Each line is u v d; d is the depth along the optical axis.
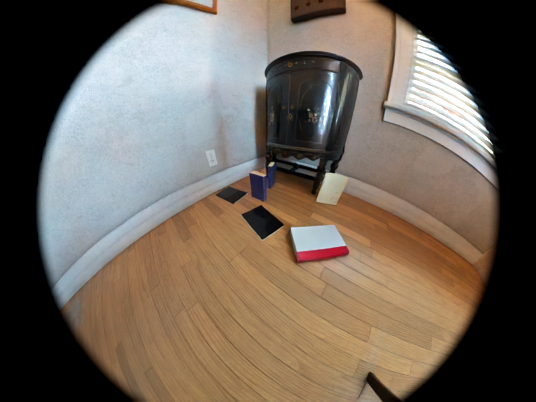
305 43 0.323
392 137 0.394
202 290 0.301
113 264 0.282
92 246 0.205
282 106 0.464
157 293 0.260
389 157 0.463
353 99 0.367
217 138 0.632
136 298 0.220
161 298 0.251
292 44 0.360
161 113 0.322
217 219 0.564
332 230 0.461
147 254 0.371
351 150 0.612
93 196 0.194
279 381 0.117
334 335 0.194
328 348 0.170
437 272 0.205
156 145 0.379
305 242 0.419
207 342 0.185
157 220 0.508
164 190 0.506
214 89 0.441
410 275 0.260
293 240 0.448
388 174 0.513
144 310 0.201
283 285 0.325
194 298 0.277
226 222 0.548
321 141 0.502
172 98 0.320
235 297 0.295
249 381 0.116
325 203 0.668
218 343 0.188
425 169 0.319
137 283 0.263
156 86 0.232
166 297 0.259
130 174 0.327
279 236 0.481
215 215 0.589
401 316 0.166
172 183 0.530
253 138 0.871
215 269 0.363
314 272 0.353
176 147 0.465
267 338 0.208
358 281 0.305
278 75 0.372
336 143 0.516
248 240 0.466
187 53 0.218
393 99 0.271
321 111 0.403
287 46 0.384
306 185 0.854
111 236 0.296
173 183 0.535
